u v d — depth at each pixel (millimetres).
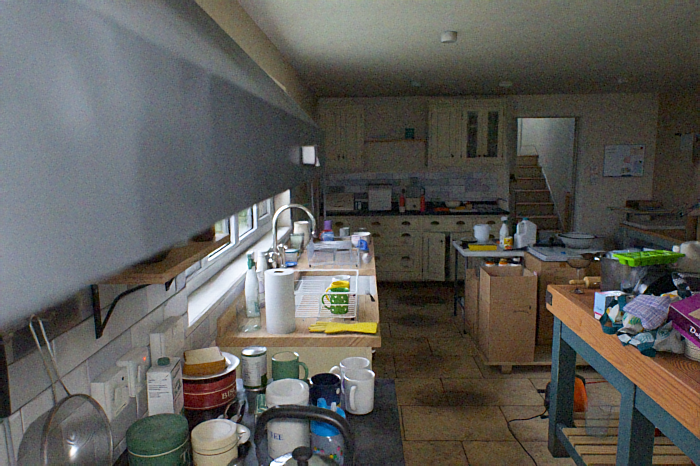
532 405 3289
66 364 971
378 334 1957
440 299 5684
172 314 1505
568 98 6291
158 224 171
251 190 310
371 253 3542
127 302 1222
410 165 6471
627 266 2143
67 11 119
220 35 507
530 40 3219
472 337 4190
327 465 866
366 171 6498
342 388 1467
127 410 1218
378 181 6506
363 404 1347
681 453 2376
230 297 2147
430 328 4749
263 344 1945
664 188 6165
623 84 5415
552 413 2726
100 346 1096
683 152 5546
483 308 3873
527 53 3645
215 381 1391
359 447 1206
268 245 3087
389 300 5667
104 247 135
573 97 6288
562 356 2634
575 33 3042
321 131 805
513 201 7697
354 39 3135
